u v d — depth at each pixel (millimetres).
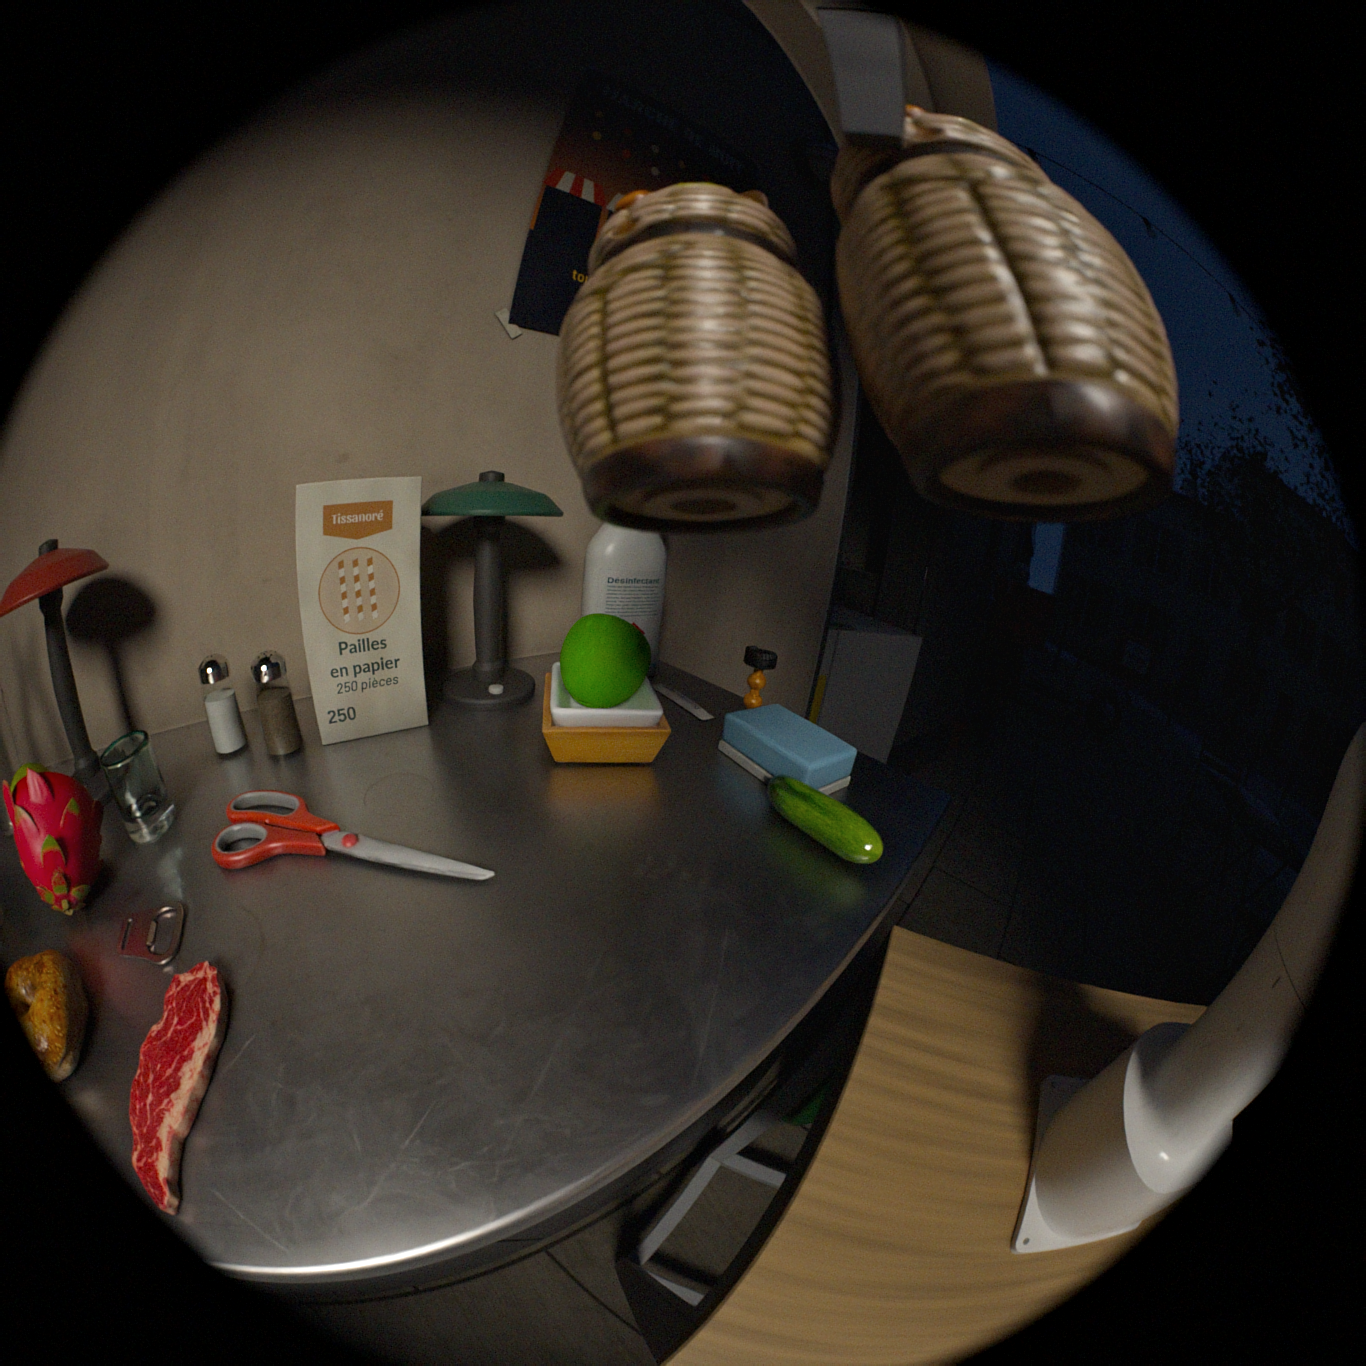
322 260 197
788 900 233
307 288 207
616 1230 421
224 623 296
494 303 353
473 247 296
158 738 248
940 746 2373
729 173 405
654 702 353
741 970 188
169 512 210
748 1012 166
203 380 178
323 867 199
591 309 62
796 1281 63
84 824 87
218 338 165
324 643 287
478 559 392
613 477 73
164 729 263
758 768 354
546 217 318
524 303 372
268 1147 53
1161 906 1046
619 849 263
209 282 114
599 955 189
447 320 331
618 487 74
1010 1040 169
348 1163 67
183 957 104
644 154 317
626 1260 298
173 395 158
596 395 67
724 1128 668
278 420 263
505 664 539
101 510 138
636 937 202
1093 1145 52
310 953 147
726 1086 137
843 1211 96
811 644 1107
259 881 171
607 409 67
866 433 2306
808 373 63
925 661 1825
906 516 1661
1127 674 2752
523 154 240
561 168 279
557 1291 259
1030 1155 87
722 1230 427
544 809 289
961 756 2516
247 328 185
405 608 323
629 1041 149
